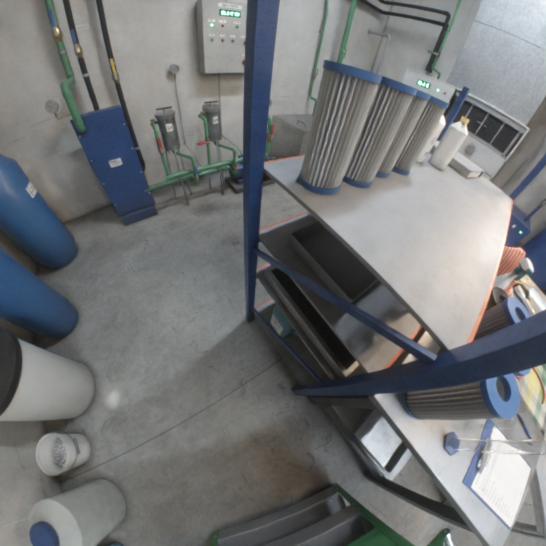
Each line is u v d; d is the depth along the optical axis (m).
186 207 1.997
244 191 0.535
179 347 1.211
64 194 1.511
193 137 1.954
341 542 0.498
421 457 0.354
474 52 1.014
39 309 0.844
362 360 0.483
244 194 0.543
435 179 0.637
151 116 1.554
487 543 0.186
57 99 0.978
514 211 1.551
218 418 1.008
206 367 1.166
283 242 0.691
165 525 0.628
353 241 0.362
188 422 0.971
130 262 1.528
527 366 0.129
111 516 0.515
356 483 0.854
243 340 1.297
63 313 1.022
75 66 0.902
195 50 1.318
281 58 1.745
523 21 0.545
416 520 0.696
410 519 0.704
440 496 0.770
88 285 1.350
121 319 1.250
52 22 0.550
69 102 0.822
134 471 0.762
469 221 0.498
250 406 1.069
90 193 1.686
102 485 0.628
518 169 1.514
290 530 0.653
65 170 1.383
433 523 0.668
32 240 1.054
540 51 0.588
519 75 0.833
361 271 0.654
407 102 0.321
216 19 1.100
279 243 0.686
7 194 0.783
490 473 0.304
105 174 1.345
